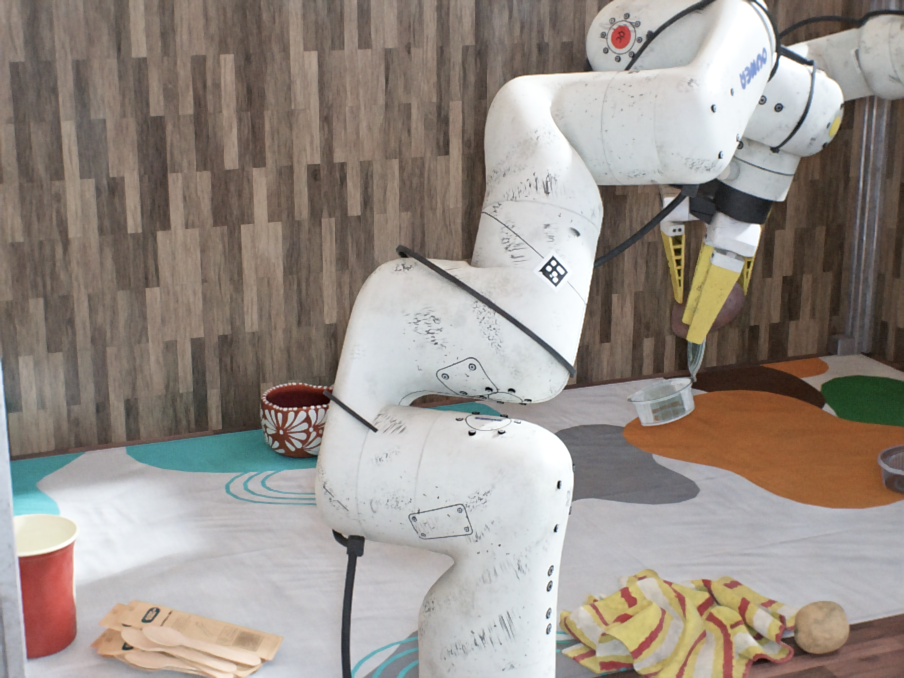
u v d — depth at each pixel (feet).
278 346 6.373
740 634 4.441
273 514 5.477
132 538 5.271
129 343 6.127
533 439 3.207
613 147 3.556
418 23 6.232
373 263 6.436
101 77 5.810
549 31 6.461
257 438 6.252
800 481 5.791
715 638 4.475
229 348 6.293
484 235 3.406
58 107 5.779
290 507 5.541
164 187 6.013
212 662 4.319
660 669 4.365
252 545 5.214
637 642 4.309
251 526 5.372
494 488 3.148
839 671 4.370
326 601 4.797
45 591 4.373
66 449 6.137
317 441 5.965
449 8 6.265
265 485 5.749
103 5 5.743
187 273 6.141
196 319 6.206
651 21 3.792
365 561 5.088
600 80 3.609
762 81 3.751
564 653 4.454
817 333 7.418
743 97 3.620
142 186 5.979
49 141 5.800
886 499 5.617
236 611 4.730
